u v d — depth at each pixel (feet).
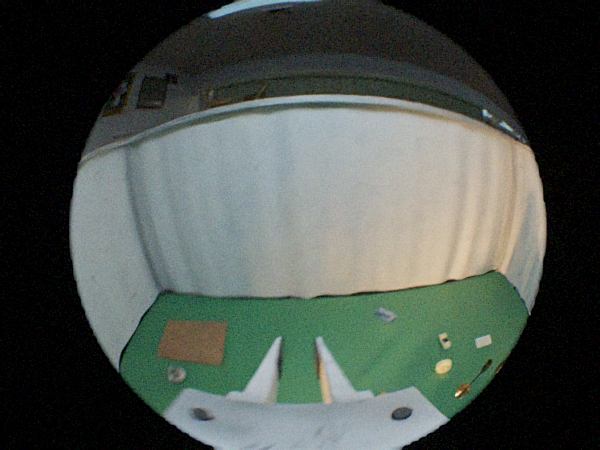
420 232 2.701
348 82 3.570
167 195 2.513
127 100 4.979
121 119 5.239
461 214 2.614
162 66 6.752
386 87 3.580
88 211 1.421
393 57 10.037
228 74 10.984
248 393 0.226
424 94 3.575
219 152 2.324
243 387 1.671
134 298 2.333
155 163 2.327
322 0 3.657
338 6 4.352
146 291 2.627
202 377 1.704
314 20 6.013
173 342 2.077
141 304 2.468
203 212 2.579
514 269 2.401
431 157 2.329
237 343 2.235
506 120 11.031
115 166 1.945
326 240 2.744
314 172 2.424
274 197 2.546
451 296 2.653
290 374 1.860
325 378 0.301
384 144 2.301
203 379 1.681
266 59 10.723
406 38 6.516
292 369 1.921
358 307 2.758
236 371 1.856
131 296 2.268
